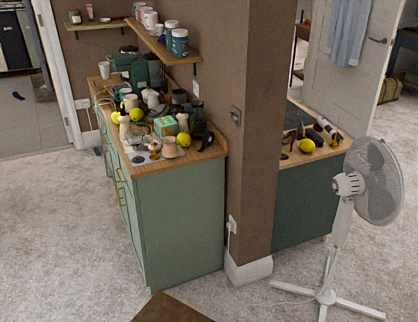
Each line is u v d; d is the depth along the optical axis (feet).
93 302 7.624
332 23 12.372
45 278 8.088
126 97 7.782
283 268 8.352
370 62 11.579
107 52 11.002
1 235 9.076
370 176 5.893
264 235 7.508
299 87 16.366
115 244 8.854
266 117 6.023
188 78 7.835
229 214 7.347
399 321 7.414
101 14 10.454
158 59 8.340
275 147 6.435
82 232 9.159
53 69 11.055
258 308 7.546
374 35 11.234
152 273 7.451
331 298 7.515
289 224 8.026
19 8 15.267
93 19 10.257
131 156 6.528
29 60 17.124
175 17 7.717
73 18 9.826
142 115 7.517
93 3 10.247
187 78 7.893
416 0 14.873
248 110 5.804
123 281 8.024
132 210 7.205
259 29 5.198
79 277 8.106
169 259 7.457
